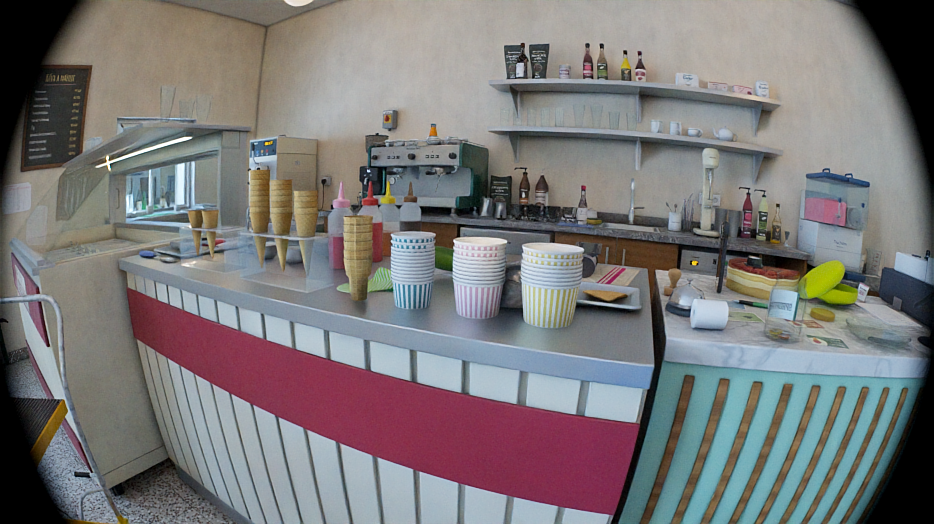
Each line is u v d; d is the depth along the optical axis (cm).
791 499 52.9
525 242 244.6
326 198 370.4
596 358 52.2
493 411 61.4
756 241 218.9
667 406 61.4
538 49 265.3
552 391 58.0
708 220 228.8
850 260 179.3
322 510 86.5
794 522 52.6
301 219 78.1
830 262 78.0
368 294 79.2
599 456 56.0
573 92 274.3
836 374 47.5
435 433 66.2
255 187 82.6
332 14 337.1
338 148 356.6
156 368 108.8
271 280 86.8
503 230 248.8
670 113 250.9
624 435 54.1
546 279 61.4
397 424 69.0
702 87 237.7
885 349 45.3
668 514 63.6
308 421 78.3
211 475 107.4
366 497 77.4
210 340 88.2
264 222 85.3
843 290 78.9
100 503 93.6
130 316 110.8
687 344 58.1
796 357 50.7
